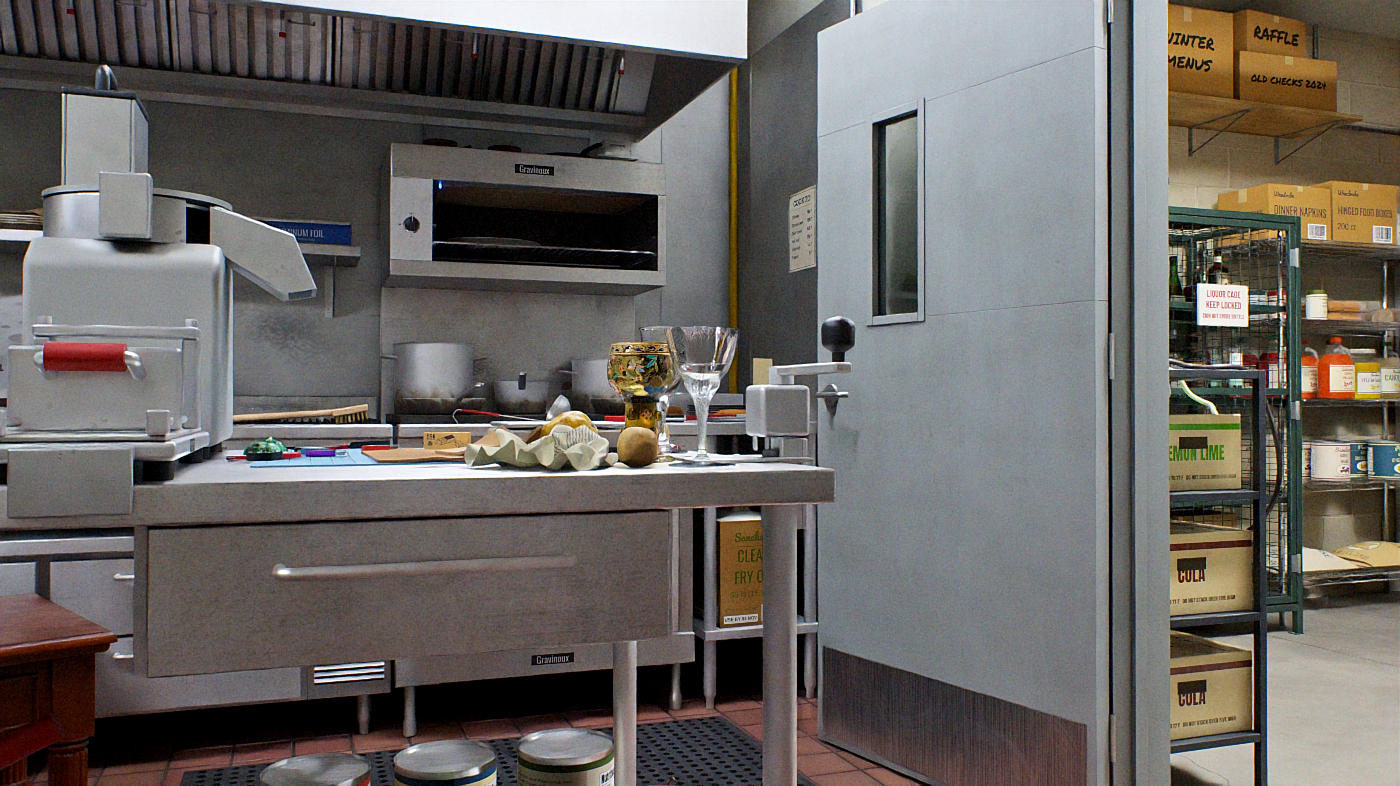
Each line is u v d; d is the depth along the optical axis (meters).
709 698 3.484
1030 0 2.513
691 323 4.370
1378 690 3.723
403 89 3.909
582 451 1.244
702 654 4.247
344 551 1.091
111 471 1.000
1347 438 5.600
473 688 3.736
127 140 1.487
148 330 1.243
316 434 3.039
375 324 3.951
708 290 4.396
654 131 4.325
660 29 3.152
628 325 4.090
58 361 1.039
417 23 2.944
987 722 2.606
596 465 1.247
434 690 3.710
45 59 3.476
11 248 3.461
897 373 2.882
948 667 2.717
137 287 1.413
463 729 3.273
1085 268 2.378
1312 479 5.119
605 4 3.096
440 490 1.112
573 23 3.063
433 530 1.121
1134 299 2.390
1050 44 2.463
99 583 2.888
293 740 3.164
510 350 3.936
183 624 1.040
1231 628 4.751
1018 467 2.532
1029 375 2.507
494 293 3.918
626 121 4.138
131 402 1.116
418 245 3.463
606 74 4.039
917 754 2.806
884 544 2.921
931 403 2.775
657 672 3.962
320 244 3.602
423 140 3.682
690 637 3.447
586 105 4.097
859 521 3.008
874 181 2.973
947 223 2.732
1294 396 4.642
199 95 3.743
